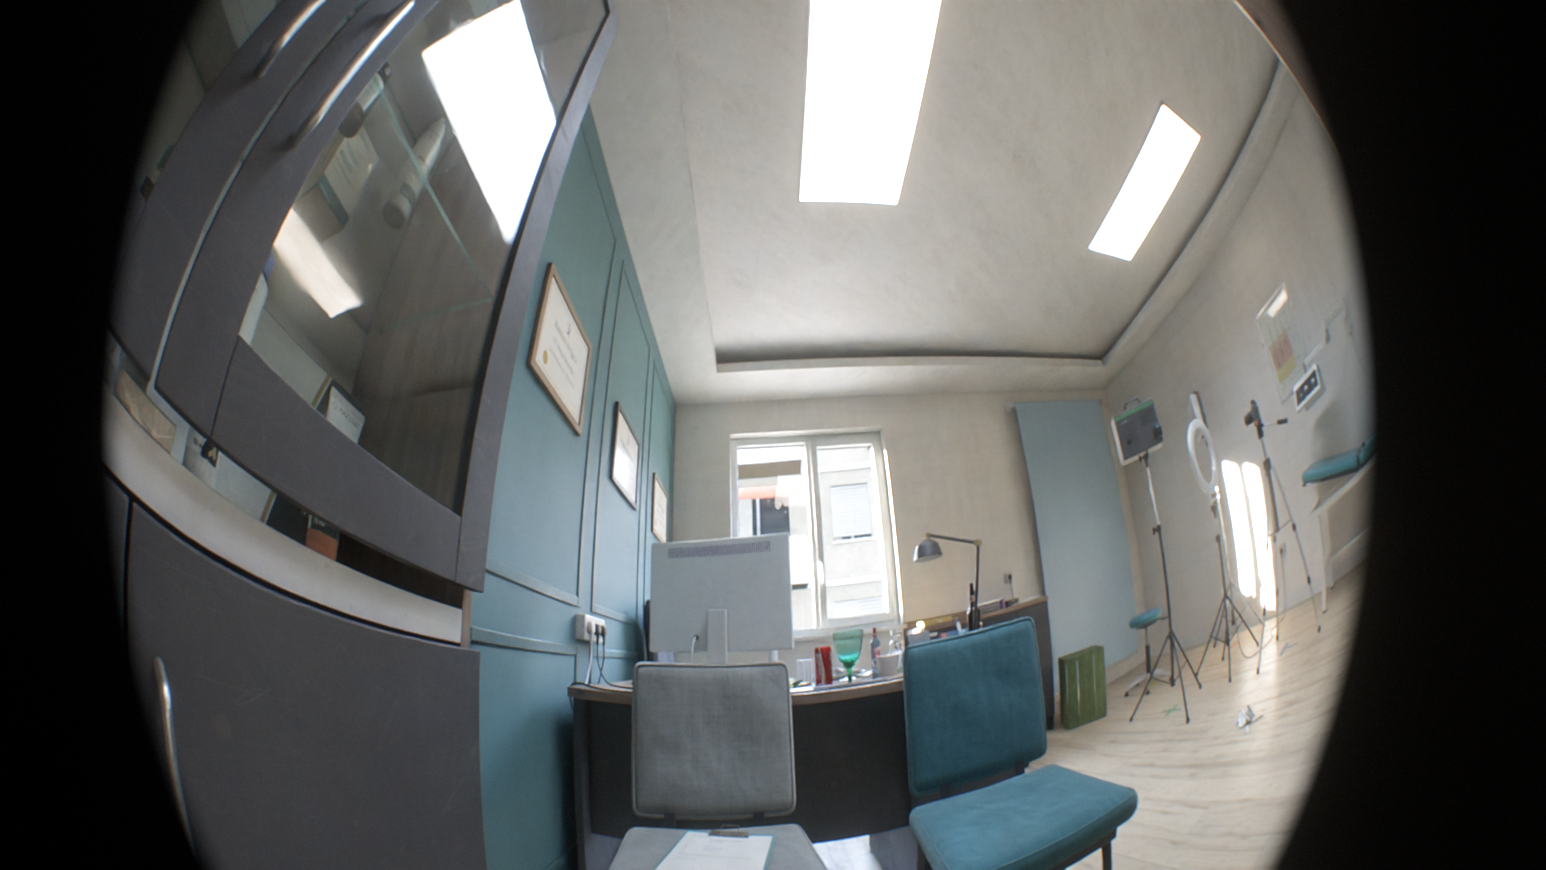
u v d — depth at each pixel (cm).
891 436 363.0
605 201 187.6
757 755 98.3
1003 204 217.1
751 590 145.9
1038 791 64.7
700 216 237.8
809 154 202.0
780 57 161.7
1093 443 334.3
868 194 221.1
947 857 55.1
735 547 152.2
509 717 91.7
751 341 337.6
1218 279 170.9
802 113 184.8
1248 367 143.1
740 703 104.2
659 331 297.7
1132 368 314.2
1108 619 275.8
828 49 155.1
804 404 377.2
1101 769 126.5
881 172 208.3
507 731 89.4
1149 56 102.5
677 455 366.6
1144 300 261.8
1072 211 208.7
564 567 139.4
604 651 156.5
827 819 110.2
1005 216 224.3
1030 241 237.5
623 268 220.7
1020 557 316.9
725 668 108.9
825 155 202.1
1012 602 286.7
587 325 170.3
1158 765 90.5
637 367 252.1
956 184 211.3
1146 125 136.8
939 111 175.8
